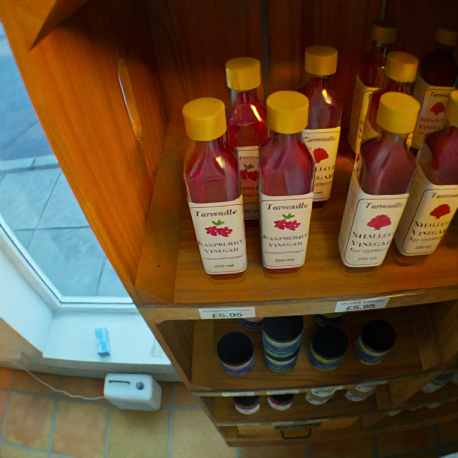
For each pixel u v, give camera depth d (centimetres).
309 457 137.8
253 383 65.9
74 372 163.2
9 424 147.3
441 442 133.3
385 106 25.9
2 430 144.7
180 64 51.3
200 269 42.5
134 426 150.7
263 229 34.9
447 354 60.8
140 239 40.4
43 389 162.2
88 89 27.3
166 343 48.5
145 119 44.3
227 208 31.7
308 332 72.4
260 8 45.2
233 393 65.4
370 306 39.7
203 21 46.5
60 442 143.4
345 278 40.4
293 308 39.3
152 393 144.7
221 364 64.5
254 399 86.6
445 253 41.5
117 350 146.2
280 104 26.5
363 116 47.0
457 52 48.4
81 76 25.9
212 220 32.8
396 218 32.9
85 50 26.3
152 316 40.5
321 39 48.5
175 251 44.2
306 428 112.5
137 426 150.8
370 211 32.1
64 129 23.4
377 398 92.1
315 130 37.7
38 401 157.5
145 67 44.3
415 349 67.4
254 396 87.2
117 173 34.0
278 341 55.0
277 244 36.1
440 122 48.2
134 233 38.4
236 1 44.4
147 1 43.8
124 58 36.0
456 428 136.4
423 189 32.6
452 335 59.4
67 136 23.9
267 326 56.4
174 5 44.5
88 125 27.5
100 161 29.9
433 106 46.2
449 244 42.4
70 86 24.1
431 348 65.2
